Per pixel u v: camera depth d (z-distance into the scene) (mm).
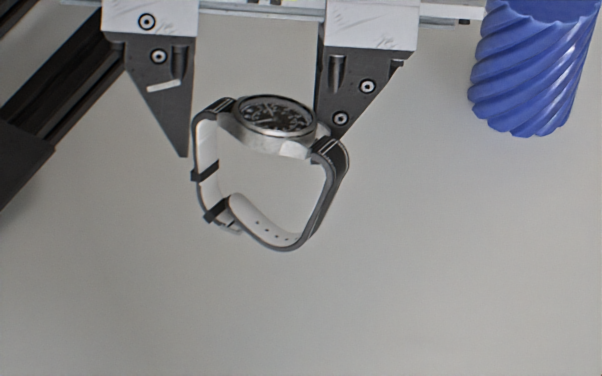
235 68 1131
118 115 1085
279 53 1148
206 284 1004
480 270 1047
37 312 970
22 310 969
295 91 1126
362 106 815
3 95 1080
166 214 1036
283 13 804
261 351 978
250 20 1165
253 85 1123
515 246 1065
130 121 1083
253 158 1079
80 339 963
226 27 1156
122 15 775
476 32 1194
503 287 1040
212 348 974
